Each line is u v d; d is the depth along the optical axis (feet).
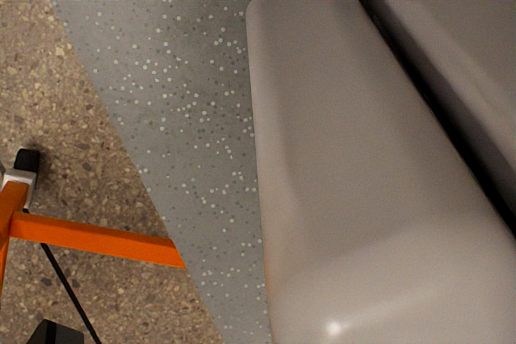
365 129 0.665
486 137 0.614
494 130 0.586
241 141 1.483
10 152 4.559
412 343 0.497
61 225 3.978
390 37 1.241
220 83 1.455
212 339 4.877
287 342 0.512
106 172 4.601
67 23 1.422
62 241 3.981
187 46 1.437
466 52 0.699
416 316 0.495
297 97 0.795
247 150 1.487
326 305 0.502
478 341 0.498
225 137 1.480
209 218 1.519
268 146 0.737
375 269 0.503
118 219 4.673
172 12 1.422
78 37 1.429
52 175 4.598
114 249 3.998
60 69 4.449
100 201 4.643
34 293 4.776
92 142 4.556
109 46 1.434
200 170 1.495
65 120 4.520
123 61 1.441
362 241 0.520
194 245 1.531
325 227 0.553
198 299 4.810
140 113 1.465
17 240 4.691
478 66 0.663
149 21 1.425
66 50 4.423
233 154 1.489
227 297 1.560
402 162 0.591
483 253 0.497
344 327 0.499
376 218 0.536
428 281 0.494
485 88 0.627
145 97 1.458
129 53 1.438
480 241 0.500
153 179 1.497
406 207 0.533
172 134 1.477
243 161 1.492
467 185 0.555
